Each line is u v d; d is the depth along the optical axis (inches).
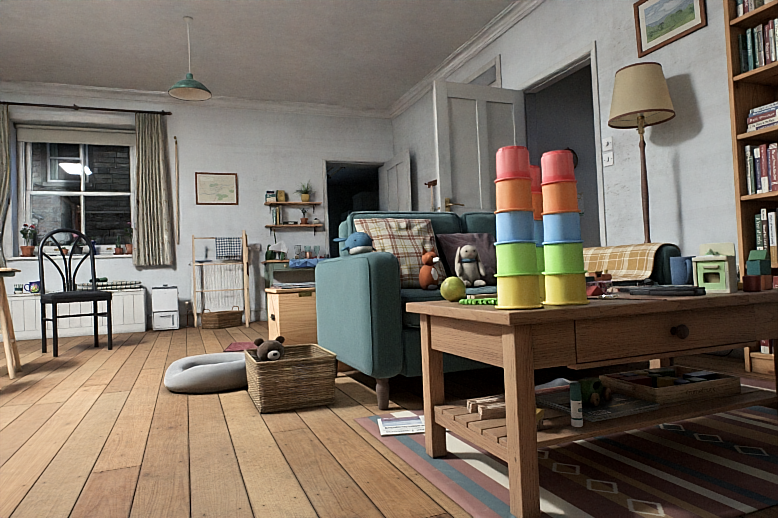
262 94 248.05
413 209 260.88
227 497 49.54
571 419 47.89
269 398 79.67
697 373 59.22
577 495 46.44
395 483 51.24
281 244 242.80
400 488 50.00
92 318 216.61
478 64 200.45
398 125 275.66
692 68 116.91
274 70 219.92
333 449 62.02
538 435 45.53
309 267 246.53
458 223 114.02
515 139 172.75
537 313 41.57
